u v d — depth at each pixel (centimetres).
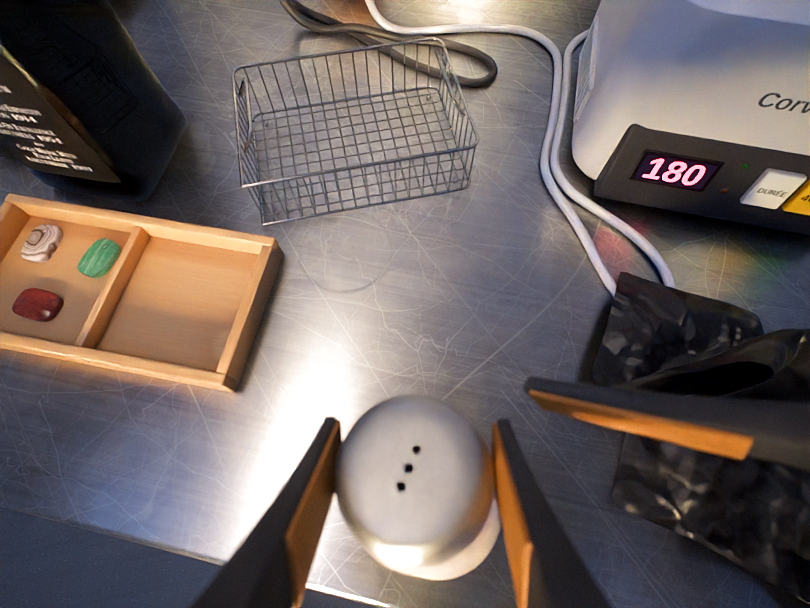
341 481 10.1
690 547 23.3
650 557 23.1
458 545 9.7
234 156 33.6
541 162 32.8
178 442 25.3
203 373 24.6
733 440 8.0
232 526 23.6
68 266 29.0
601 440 25.4
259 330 28.0
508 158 33.6
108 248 29.1
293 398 26.3
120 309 27.8
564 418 25.9
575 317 28.5
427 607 22.2
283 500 8.5
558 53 37.4
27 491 24.2
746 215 29.8
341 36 39.0
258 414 25.9
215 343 27.0
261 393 26.4
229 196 32.1
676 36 21.7
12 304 27.9
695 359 26.1
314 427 25.6
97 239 29.9
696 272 29.8
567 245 30.6
